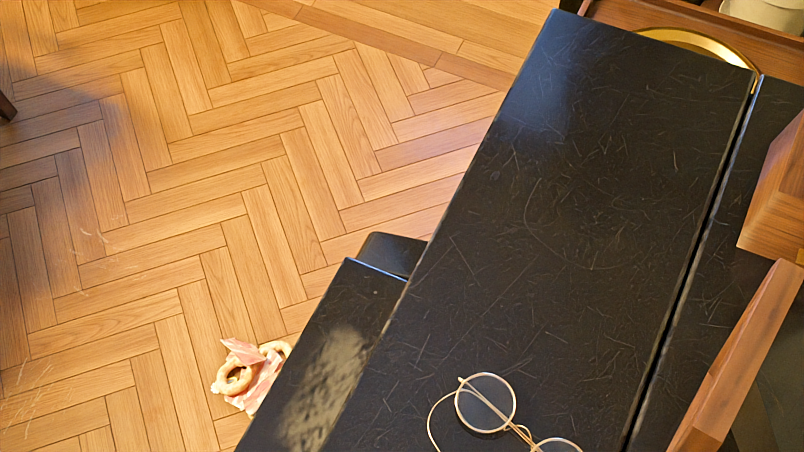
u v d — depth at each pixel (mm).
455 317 778
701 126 874
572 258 805
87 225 2389
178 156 2496
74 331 2236
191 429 2105
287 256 2331
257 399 2097
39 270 2324
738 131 922
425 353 762
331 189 2432
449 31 2707
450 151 2488
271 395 1297
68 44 2708
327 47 2684
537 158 859
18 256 2346
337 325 1350
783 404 734
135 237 2368
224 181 2451
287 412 1284
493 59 2649
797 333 765
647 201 833
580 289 789
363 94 2593
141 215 2402
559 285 791
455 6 2757
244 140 2519
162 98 2598
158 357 2197
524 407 736
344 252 2334
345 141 2511
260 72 2640
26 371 2185
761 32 1780
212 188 2441
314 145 2506
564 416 732
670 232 816
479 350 762
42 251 2352
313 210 2400
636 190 839
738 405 555
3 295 2290
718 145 863
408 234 2358
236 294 2279
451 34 2702
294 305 2261
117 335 2229
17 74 2653
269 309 2257
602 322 773
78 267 2326
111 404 2139
